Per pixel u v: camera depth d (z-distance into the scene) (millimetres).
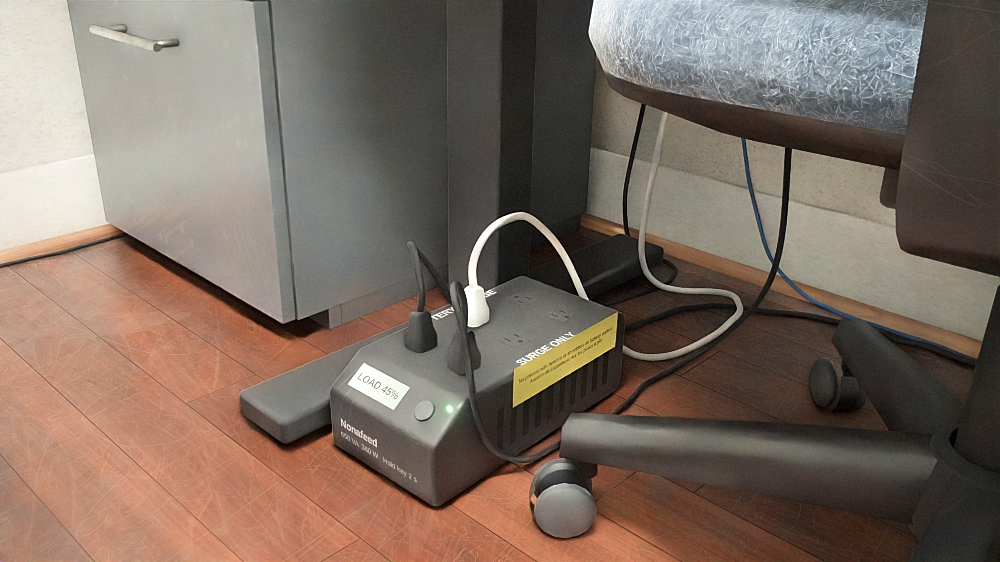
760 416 921
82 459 831
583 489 730
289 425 829
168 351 1020
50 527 745
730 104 411
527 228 998
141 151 1148
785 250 1192
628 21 434
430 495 761
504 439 815
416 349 825
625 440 699
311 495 790
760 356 1037
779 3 389
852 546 743
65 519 754
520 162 956
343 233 1041
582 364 879
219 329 1071
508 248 985
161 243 1187
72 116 1265
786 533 756
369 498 788
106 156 1231
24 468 817
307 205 991
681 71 416
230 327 1076
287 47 913
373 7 976
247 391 870
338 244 1040
